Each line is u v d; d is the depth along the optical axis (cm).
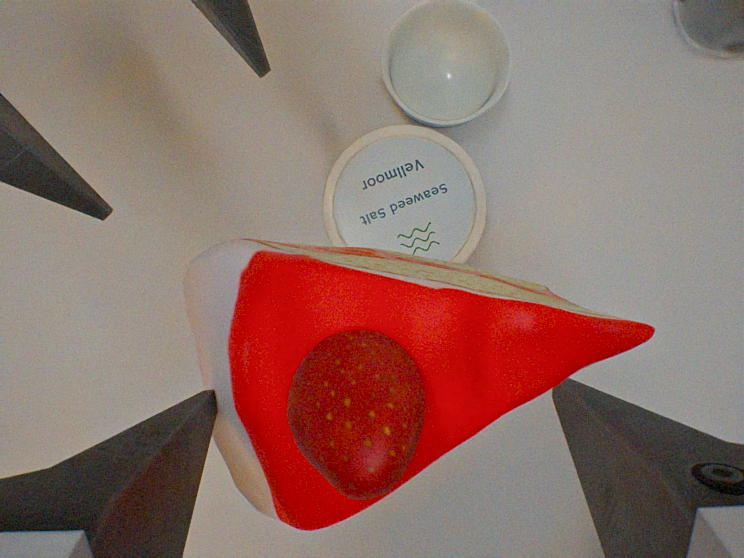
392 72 32.7
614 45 35.5
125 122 35.9
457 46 33.7
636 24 35.5
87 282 35.5
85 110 36.0
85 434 35.1
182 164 35.7
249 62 13.4
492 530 34.3
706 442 9.6
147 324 35.3
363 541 34.4
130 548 8.9
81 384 35.2
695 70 35.3
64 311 35.5
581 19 35.6
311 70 35.8
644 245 34.9
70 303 35.5
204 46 36.0
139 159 35.8
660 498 8.5
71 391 35.2
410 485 34.5
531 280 34.9
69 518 8.2
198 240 35.5
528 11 35.7
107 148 35.9
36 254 35.7
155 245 35.5
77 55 36.2
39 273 35.6
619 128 35.2
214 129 35.8
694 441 9.6
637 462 9.2
